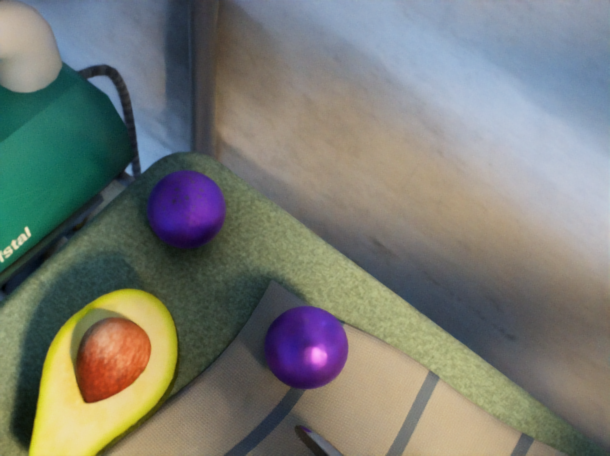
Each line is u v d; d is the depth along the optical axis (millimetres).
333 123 711
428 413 512
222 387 509
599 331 668
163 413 500
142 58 838
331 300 540
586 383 726
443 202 687
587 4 478
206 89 756
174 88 838
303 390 513
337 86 675
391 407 512
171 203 515
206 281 539
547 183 596
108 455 486
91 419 464
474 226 682
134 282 535
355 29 617
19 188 512
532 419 516
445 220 701
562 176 582
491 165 622
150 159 979
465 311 772
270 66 713
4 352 508
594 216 588
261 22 681
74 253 540
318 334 483
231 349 520
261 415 504
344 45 637
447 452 503
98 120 535
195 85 752
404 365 524
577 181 576
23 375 503
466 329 791
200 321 527
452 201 679
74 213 563
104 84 928
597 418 750
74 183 541
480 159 625
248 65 732
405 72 614
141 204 559
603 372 700
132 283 534
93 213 1050
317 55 665
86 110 528
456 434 508
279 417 504
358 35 620
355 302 541
